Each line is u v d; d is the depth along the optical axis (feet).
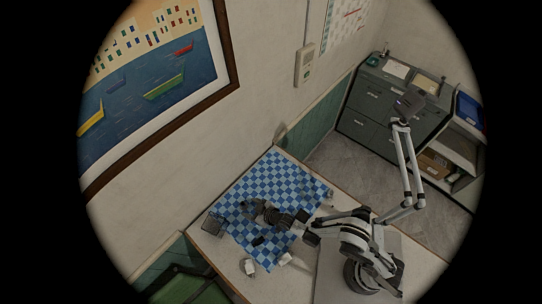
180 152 1.764
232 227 2.513
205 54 1.393
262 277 2.158
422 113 4.664
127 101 1.098
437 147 5.096
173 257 2.642
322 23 2.556
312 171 3.058
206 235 2.438
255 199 2.546
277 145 3.371
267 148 3.379
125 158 1.248
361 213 1.245
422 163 5.887
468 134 5.231
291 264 2.253
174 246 2.508
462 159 4.839
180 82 1.353
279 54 2.185
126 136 1.209
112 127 1.092
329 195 2.718
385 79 4.829
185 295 2.595
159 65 1.153
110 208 1.373
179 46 1.192
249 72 1.948
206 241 2.391
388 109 5.316
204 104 1.617
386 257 1.389
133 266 1.960
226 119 2.059
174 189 1.960
